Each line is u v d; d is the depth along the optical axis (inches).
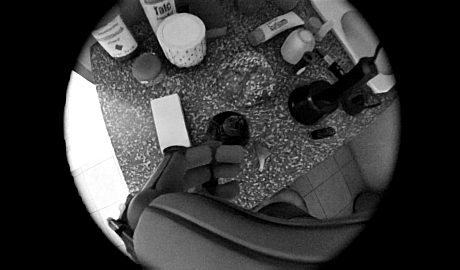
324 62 12.98
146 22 11.85
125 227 6.01
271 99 11.72
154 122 10.32
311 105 9.75
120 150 9.66
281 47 12.67
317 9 14.31
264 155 10.49
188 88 11.10
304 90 10.27
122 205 6.94
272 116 11.45
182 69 11.35
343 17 16.19
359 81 6.60
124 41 9.20
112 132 9.81
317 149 11.37
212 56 11.86
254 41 11.80
